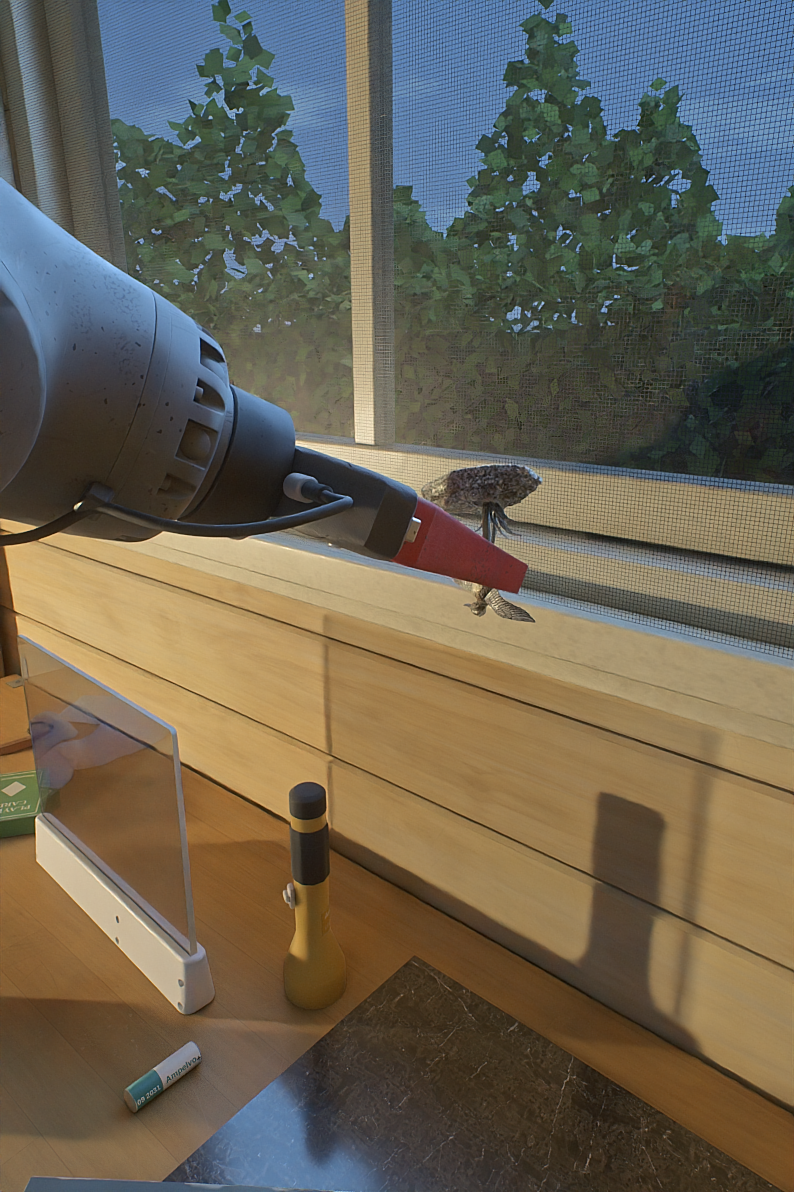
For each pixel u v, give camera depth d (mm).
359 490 332
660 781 524
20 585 1095
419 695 649
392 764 690
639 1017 581
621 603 516
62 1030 574
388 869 726
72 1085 534
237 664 806
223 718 846
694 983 544
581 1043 559
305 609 717
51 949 647
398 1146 490
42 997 602
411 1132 499
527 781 597
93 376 277
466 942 648
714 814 505
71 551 985
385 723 683
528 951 637
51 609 1051
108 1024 578
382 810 712
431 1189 467
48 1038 568
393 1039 561
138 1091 513
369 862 742
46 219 283
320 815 553
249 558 682
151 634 902
